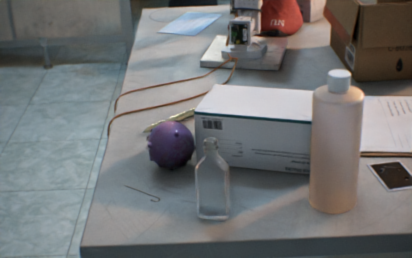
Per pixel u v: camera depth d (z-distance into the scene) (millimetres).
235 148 963
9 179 2498
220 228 840
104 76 3409
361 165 968
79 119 2953
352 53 1262
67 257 2052
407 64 1236
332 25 1326
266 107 952
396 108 1128
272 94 993
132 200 907
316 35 1501
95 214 879
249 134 945
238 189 922
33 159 2634
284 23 1489
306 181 934
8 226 2216
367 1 1344
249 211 872
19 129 2886
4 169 2569
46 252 2079
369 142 1021
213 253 822
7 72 3522
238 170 969
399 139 1027
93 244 819
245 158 965
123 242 821
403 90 1206
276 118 919
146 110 1170
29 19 3423
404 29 1192
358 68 1233
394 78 1247
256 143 948
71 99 3159
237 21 1307
